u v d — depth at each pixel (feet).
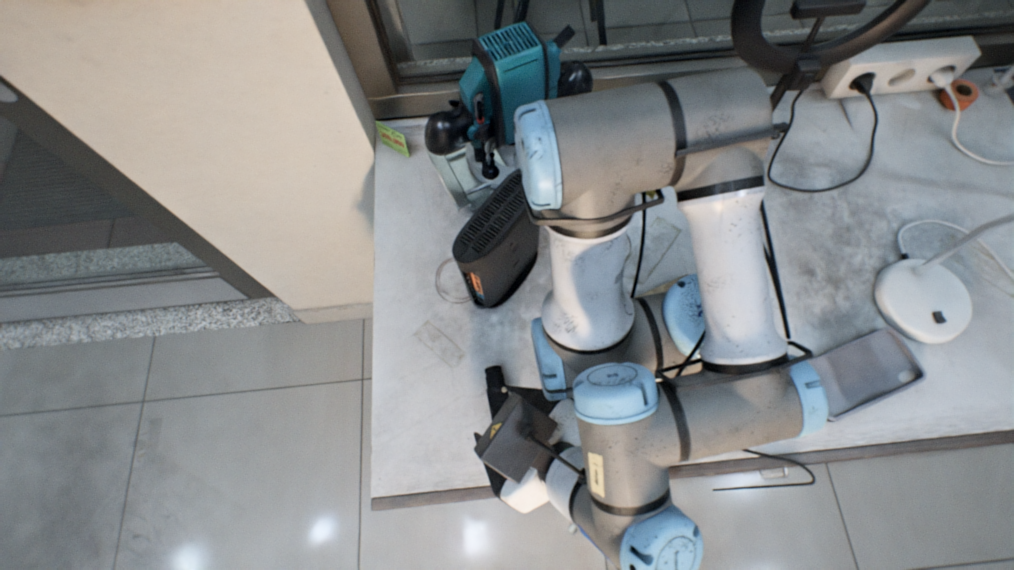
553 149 1.104
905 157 2.743
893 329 2.338
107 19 1.928
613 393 1.187
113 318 4.971
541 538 4.212
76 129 2.416
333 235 3.536
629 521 1.248
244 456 4.487
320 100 2.399
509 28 2.072
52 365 4.818
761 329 1.229
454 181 2.558
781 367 1.222
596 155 1.119
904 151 2.758
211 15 1.954
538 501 1.722
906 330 2.343
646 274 2.509
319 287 4.288
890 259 2.521
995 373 2.304
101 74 2.149
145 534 4.266
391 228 2.624
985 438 2.201
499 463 1.523
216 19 1.971
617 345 1.596
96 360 4.830
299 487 4.386
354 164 2.855
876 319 2.407
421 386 2.318
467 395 2.300
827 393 2.265
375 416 2.271
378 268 2.541
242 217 3.225
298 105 2.414
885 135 2.799
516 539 4.212
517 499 1.712
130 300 4.740
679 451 1.223
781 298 1.378
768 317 1.239
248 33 2.040
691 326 1.656
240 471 4.441
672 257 2.541
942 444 2.194
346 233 3.529
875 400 2.220
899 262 2.454
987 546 4.149
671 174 1.182
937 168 2.715
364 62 2.508
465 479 2.167
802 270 2.506
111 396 4.701
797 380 1.245
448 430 2.244
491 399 2.209
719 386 1.253
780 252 2.544
